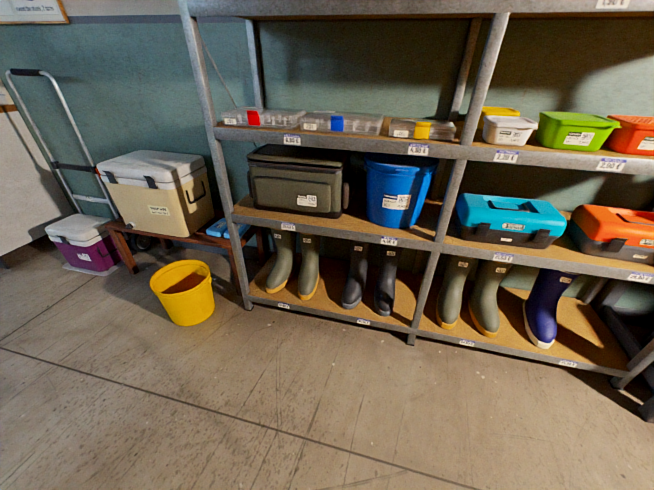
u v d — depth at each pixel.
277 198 1.169
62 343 1.373
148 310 1.559
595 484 0.946
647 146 0.774
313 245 1.452
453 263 1.309
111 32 1.362
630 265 0.955
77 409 1.120
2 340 1.382
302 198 1.138
